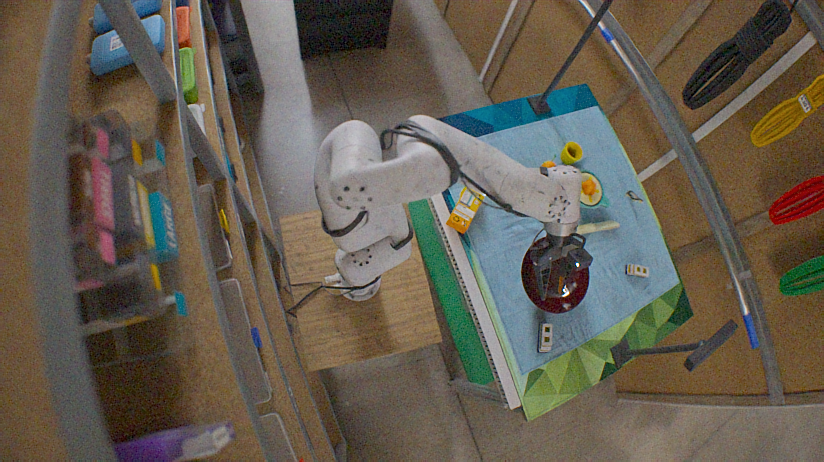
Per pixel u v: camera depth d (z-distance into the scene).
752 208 0.824
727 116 0.844
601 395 1.665
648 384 1.414
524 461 1.545
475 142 0.691
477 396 1.285
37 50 0.226
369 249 0.883
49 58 0.231
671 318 0.966
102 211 0.397
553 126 1.174
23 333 0.157
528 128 1.165
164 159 0.588
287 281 1.705
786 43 0.586
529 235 1.043
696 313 1.109
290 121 2.123
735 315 0.926
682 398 1.188
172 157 0.610
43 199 0.199
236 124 1.967
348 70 2.262
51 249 0.195
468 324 1.568
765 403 0.768
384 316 1.134
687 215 1.097
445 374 1.701
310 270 1.171
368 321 1.126
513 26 1.766
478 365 1.507
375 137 0.709
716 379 1.012
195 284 0.540
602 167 1.134
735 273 0.867
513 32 1.785
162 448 0.359
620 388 1.631
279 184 1.991
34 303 0.165
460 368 1.713
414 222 1.715
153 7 0.711
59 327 0.178
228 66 1.835
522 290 0.988
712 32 0.807
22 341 0.155
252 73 2.017
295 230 1.212
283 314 1.199
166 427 0.460
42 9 0.242
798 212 0.638
